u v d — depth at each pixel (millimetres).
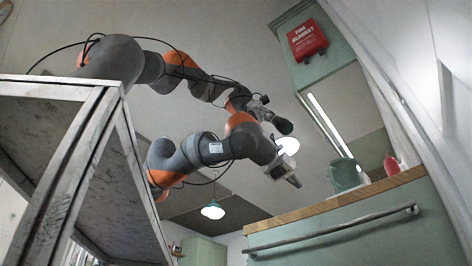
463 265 383
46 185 224
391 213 513
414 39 281
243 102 1192
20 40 1788
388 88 610
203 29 1821
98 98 327
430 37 228
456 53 188
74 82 338
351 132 1269
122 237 889
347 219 622
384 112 910
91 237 927
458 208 362
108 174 530
